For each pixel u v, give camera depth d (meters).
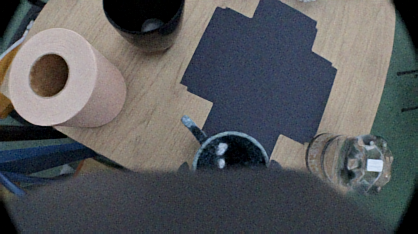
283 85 0.310
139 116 0.285
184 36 0.298
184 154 0.288
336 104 0.319
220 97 0.298
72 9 0.282
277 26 0.315
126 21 0.256
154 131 0.286
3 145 0.806
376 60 0.335
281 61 0.312
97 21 0.285
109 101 0.231
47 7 0.277
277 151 0.304
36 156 0.390
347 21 0.332
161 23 0.287
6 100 0.631
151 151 0.284
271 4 0.317
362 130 0.323
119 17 0.240
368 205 0.989
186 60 0.296
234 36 0.306
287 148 0.306
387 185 1.011
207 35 0.302
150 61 0.291
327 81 0.319
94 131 0.277
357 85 0.326
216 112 0.297
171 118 0.289
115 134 0.280
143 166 0.281
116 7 0.229
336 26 0.329
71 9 0.282
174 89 0.292
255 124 0.302
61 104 0.180
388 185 1.012
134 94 0.286
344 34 0.330
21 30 0.668
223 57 0.302
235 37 0.306
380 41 0.340
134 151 0.281
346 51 0.328
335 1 0.332
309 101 0.314
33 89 0.179
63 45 0.183
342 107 0.320
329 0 0.331
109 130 0.279
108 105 0.233
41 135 0.651
